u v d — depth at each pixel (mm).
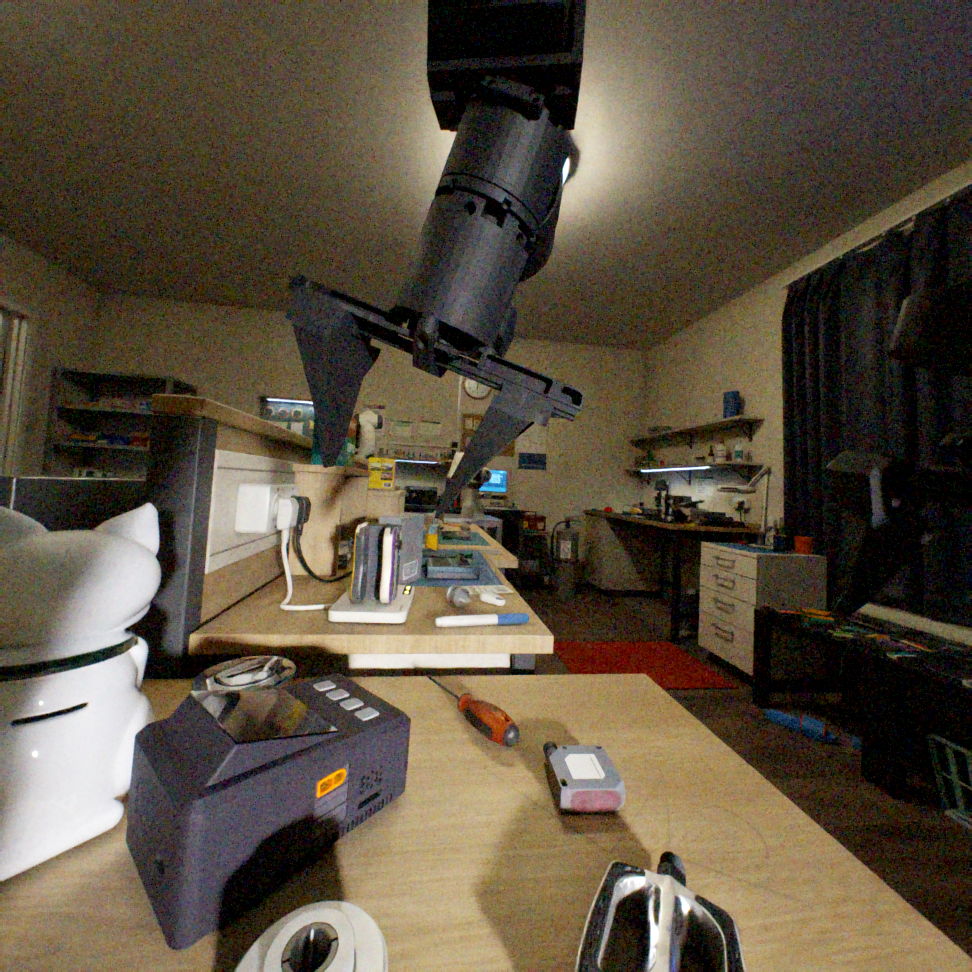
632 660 2388
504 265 202
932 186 1969
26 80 1708
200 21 1446
